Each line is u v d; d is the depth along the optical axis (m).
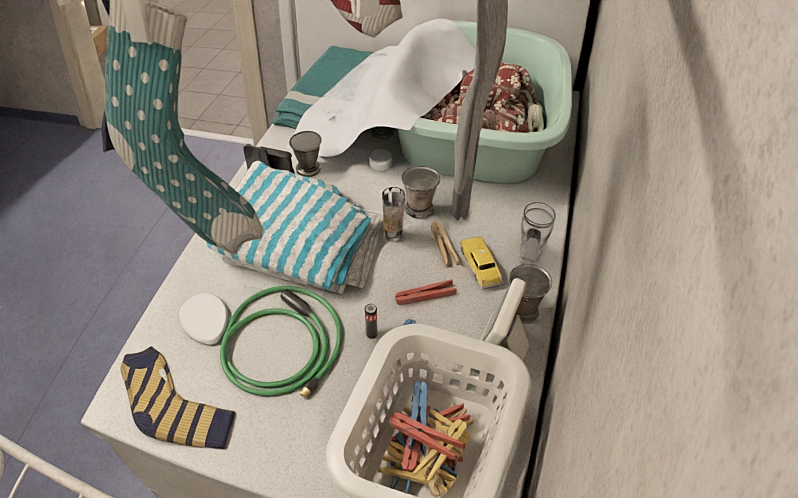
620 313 0.378
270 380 0.676
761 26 0.185
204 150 2.362
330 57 1.110
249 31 1.930
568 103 0.870
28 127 2.517
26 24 2.133
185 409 0.638
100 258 1.960
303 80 1.051
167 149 0.334
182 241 2.022
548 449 0.553
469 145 0.449
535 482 0.577
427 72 0.980
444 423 0.612
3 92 2.481
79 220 2.086
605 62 0.777
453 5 1.068
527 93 1.007
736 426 0.154
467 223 0.852
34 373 1.629
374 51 1.185
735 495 0.139
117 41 0.295
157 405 0.640
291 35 1.205
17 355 1.667
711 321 0.201
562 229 0.847
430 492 0.570
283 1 1.148
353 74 1.071
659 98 0.372
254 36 1.941
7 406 1.538
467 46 1.043
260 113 2.181
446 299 0.761
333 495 0.585
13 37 2.204
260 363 0.691
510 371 0.597
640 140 0.424
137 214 2.110
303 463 0.608
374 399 0.588
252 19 1.893
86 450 1.474
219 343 0.708
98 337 1.738
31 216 2.100
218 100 2.608
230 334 0.706
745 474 0.137
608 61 0.739
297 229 0.754
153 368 0.679
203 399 0.655
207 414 0.636
